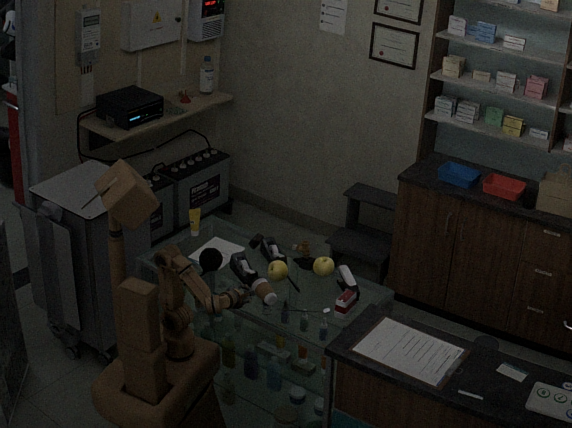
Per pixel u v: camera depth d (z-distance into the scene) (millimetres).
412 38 4192
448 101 3966
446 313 3942
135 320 1874
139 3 3851
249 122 4770
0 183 4375
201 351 2199
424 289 3912
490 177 3882
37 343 3000
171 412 1927
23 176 3502
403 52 4229
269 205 4806
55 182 3028
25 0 3255
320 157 4584
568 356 3693
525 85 3783
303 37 4493
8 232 3850
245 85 4735
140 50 4015
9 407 2439
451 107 3965
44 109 3433
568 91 3814
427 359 2068
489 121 3975
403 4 4182
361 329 2171
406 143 4321
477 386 1980
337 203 4590
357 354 2043
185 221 4271
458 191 3749
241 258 2515
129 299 1861
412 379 1971
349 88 4417
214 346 2251
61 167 3603
